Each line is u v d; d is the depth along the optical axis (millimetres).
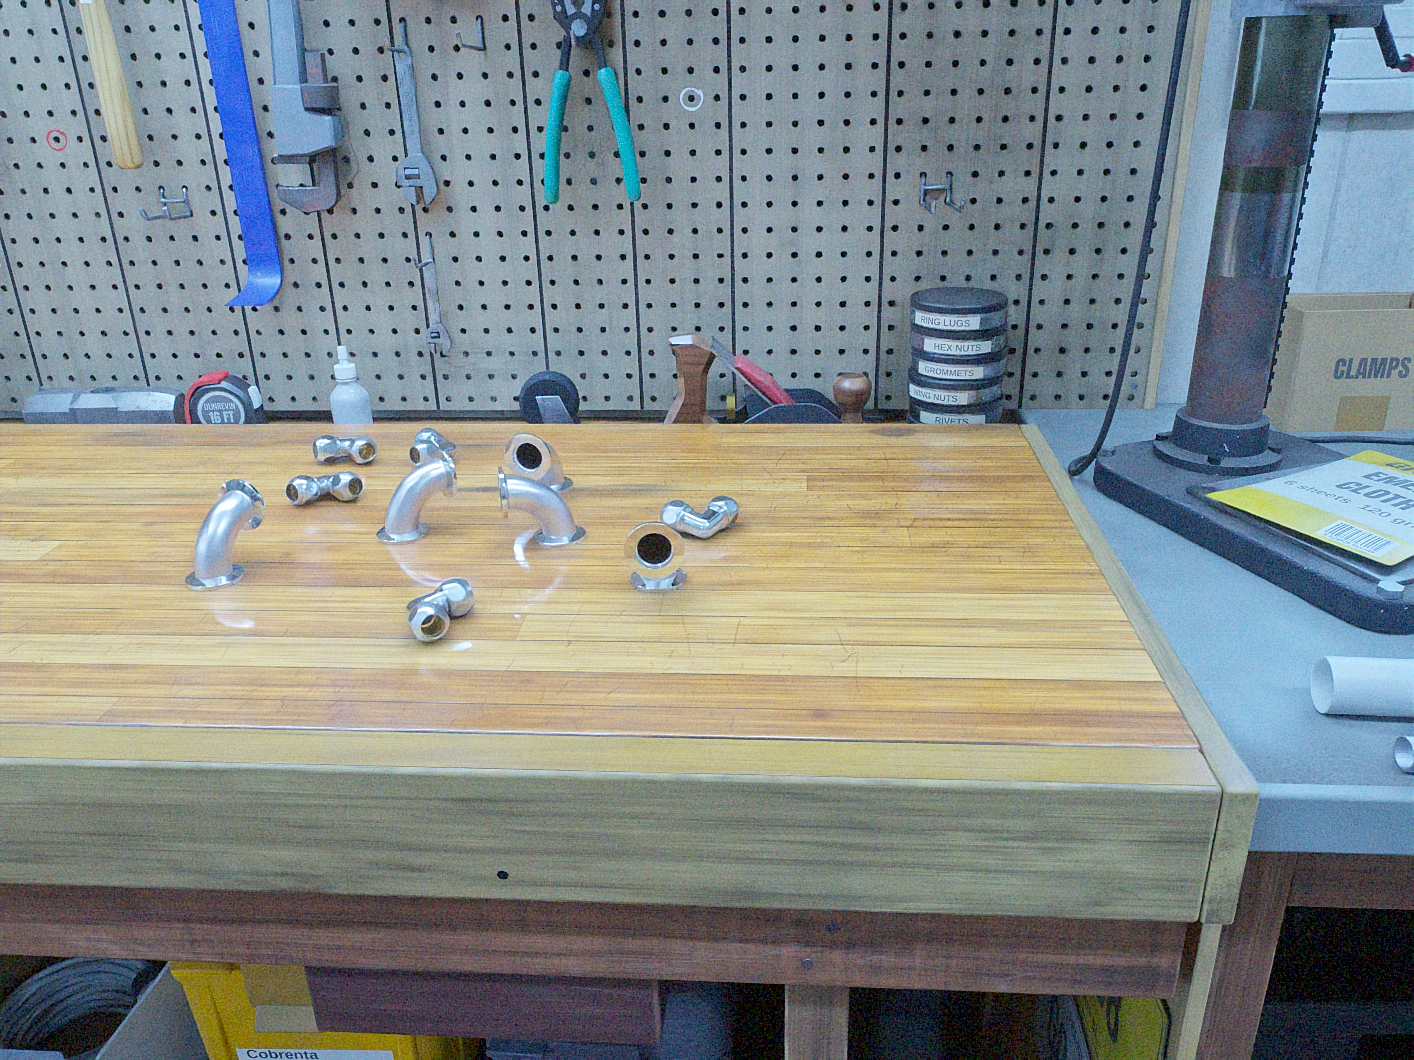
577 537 860
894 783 578
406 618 753
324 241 1189
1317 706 660
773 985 1040
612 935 648
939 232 1137
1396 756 611
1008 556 819
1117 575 788
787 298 1176
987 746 602
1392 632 737
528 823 605
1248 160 866
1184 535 888
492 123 1127
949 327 1077
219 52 1104
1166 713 626
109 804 621
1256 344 914
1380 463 917
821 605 755
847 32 1070
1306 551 800
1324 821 593
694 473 993
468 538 874
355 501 952
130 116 1117
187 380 1263
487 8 1085
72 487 1000
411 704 654
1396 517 812
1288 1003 1042
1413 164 1103
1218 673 701
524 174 1145
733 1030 807
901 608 748
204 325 1235
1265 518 829
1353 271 1148
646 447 1060
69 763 613
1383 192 1115
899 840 591
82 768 612
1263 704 668
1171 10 1042
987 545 837
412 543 868
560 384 1167
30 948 686
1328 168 1110
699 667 684
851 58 1079
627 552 741
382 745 617
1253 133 858
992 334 1085
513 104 1143
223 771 606
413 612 716
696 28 1079
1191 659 717
